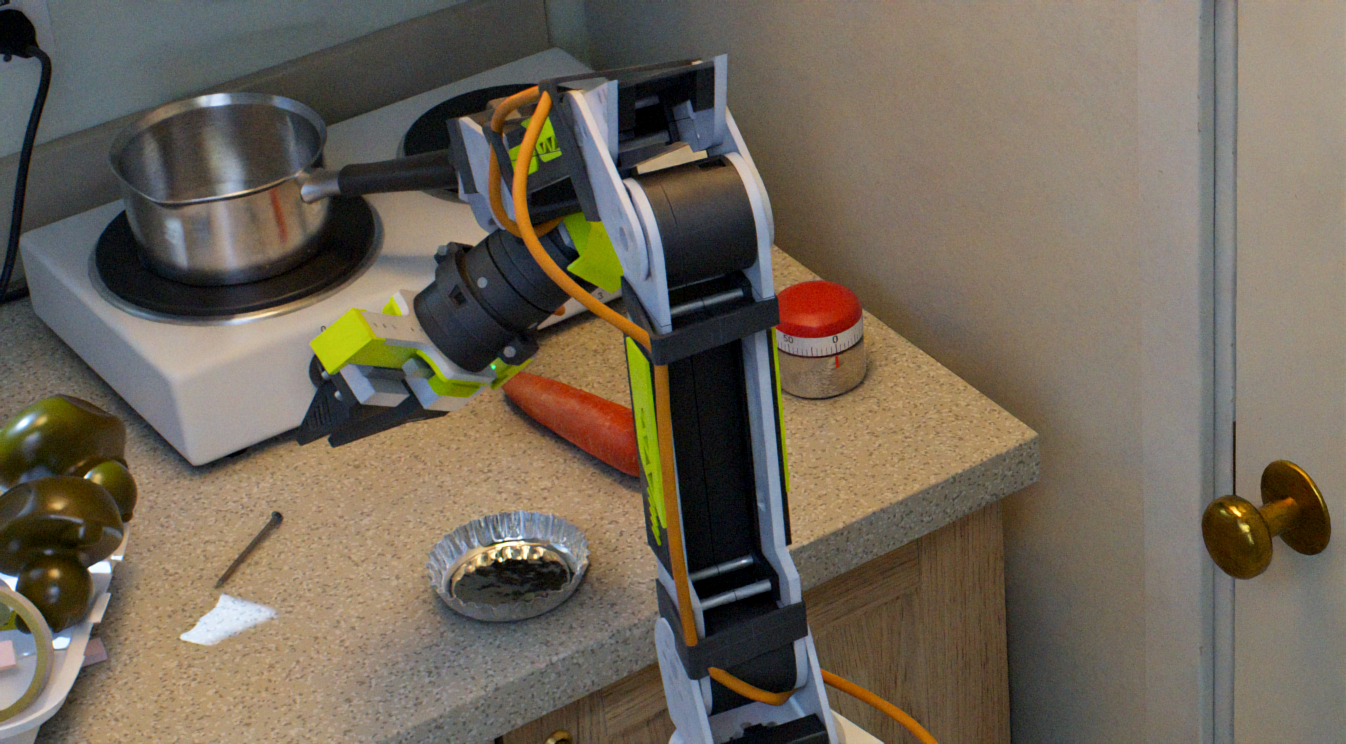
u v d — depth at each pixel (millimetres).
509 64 2520
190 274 2239
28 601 1971
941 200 2337
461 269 1925
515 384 2264
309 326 2229
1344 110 1953
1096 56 2128
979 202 2299
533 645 2074
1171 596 2267
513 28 2592
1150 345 2175
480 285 1917
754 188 1656
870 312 2471
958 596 2344
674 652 1784
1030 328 2307
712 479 1774
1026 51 2187
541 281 1916
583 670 2083
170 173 2317
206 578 2123
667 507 1692
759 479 1781
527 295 1918
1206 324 2127
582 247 1902
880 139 2370
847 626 2294
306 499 2194
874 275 2447
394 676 2047
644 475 1748
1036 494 2382
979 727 2418
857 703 2323
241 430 2215
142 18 2400
